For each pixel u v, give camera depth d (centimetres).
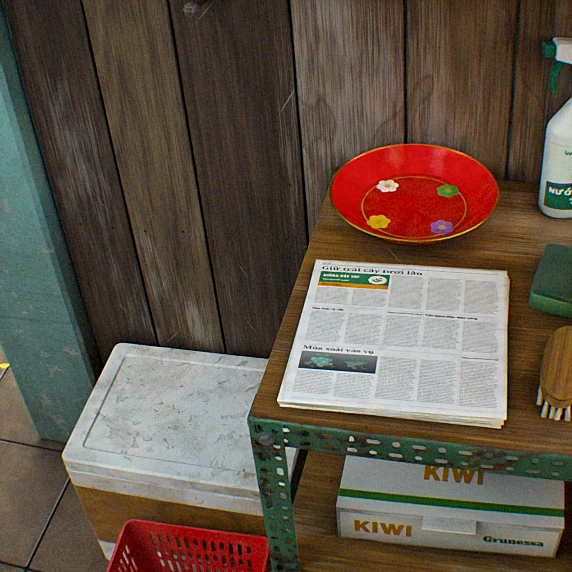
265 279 147.7
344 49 116.2
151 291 156.3
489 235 113.7
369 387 93.7
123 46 124.1
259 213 138.7
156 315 160.2
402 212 115.2
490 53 111.1
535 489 111.3
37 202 144.1
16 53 129.3
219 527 147.4
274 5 114.3
